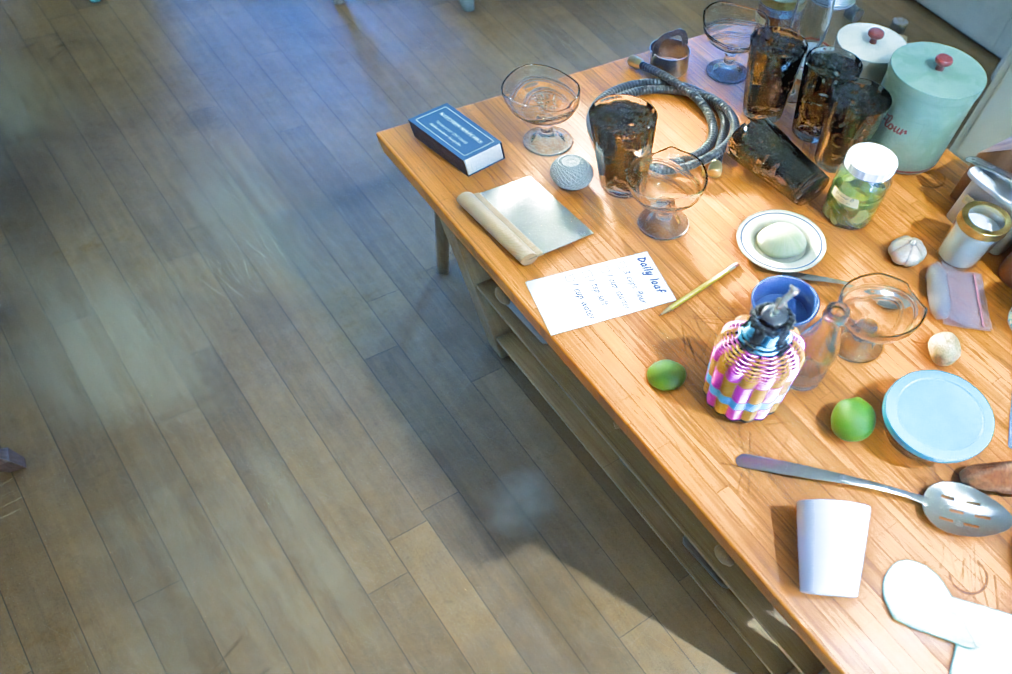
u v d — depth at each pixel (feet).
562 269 2.996
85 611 4.137
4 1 6.823
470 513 4.777
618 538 4.830
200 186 5.952
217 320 5.293
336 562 4.485
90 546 4.330
